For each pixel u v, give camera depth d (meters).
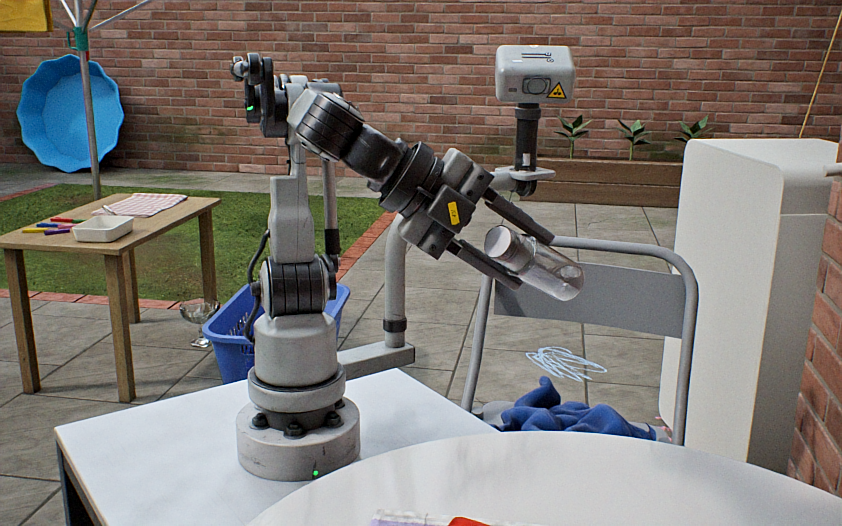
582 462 0.861
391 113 6.285
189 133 6.609
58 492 2.076
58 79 6.639
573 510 0.775
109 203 2.999
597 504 0.785
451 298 3.608
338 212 5.250
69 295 3.577
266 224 4.908
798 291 1.860
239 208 5.329
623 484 0.820
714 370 2.129
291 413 0.893
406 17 6.063
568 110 6.049
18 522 1.950
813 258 1.840
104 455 0.933
